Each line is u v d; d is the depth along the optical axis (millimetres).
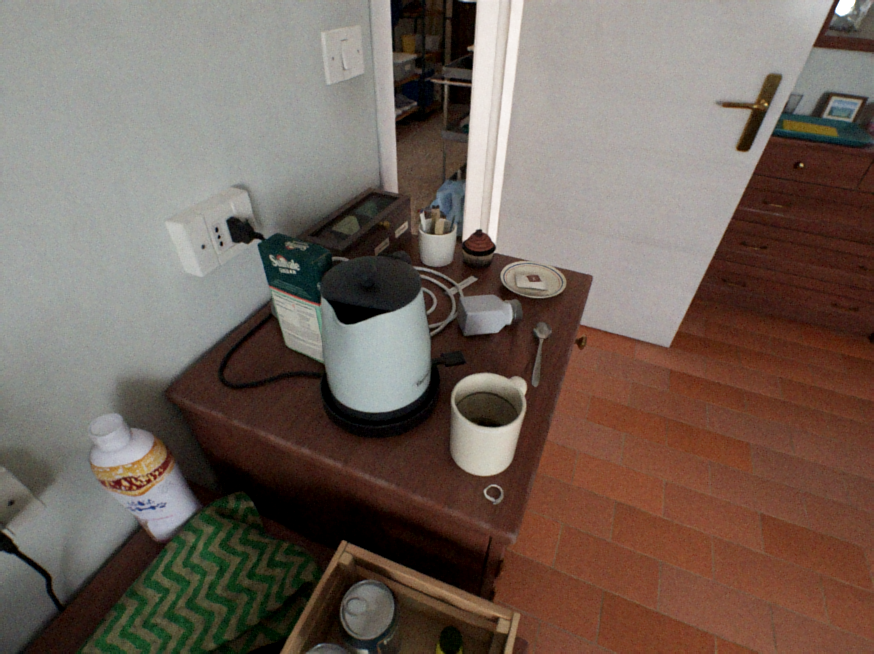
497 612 458
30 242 430
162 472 526
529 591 1269
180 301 612
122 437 488
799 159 1797
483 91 1748
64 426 509
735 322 2230
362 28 816
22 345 447
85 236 475
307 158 775
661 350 2059
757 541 1389
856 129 1828
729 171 1549
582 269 1997
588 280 830
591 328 2169
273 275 581
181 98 532
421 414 558
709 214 1657
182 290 610
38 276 444
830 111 1942
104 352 530
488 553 533
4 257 413
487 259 840
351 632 440
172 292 596
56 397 492
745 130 1454
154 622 509
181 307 616
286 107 696
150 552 606
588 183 1763
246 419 571
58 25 402
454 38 4848
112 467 492
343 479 564
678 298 1901
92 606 554
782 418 1766
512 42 1574
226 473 729
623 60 1479
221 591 525
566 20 1474
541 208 1902
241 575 545
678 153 1578
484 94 1754
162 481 531
